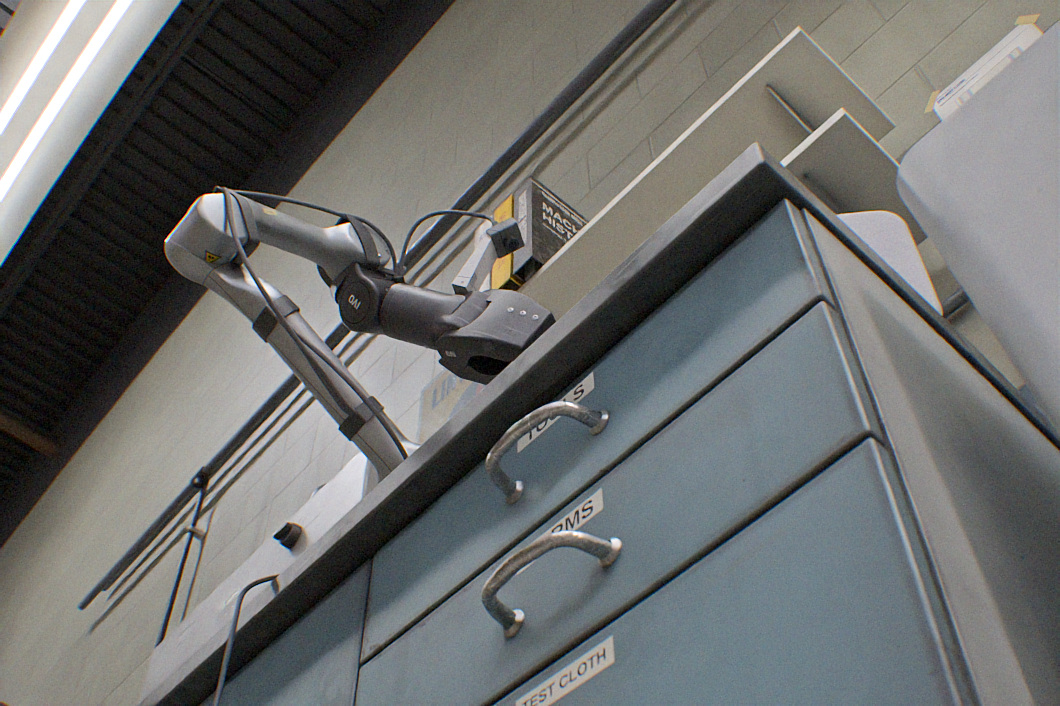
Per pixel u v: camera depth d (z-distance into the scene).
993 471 0.757
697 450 0.735
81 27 2.612
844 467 0.617
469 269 1.286
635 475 0.776
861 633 0.543
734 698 0.586
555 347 0.910
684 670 0.629
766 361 0.728
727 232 0.845
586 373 0.910
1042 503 0.808
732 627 0.618
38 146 2.796
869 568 0.562
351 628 0.993
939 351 0.863
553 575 0.787
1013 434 0.878
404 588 0.955
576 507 0.812
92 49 2.598
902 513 0.573
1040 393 0.620
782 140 1.872
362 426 1.166
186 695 1.187
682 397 0.783
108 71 2.650
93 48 2.596
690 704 0.609
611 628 0.702
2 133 2.777
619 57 3.157
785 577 0.607
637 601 0.702
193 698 1.190
